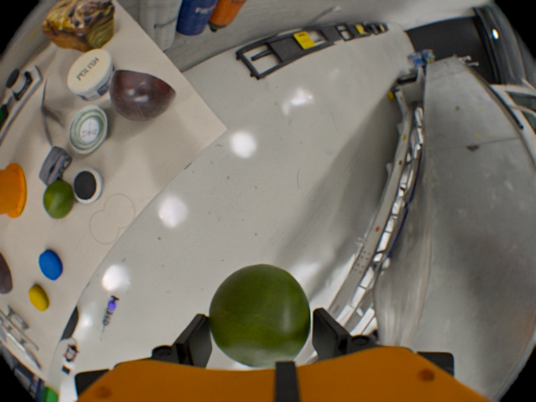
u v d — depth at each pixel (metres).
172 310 1.166
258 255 1.511
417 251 1.127
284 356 0.073
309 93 1.583
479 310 0.370
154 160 0.303
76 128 0.195
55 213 0.161
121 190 0.276
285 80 1.426
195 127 0.335
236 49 1.150
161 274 1.111
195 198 1.192
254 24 0.910
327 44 1.603
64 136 0.187
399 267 1.331
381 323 1.265
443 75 1.547
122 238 0.951
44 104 0.129
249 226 1.434
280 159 1.503
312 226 1.798
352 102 1.960
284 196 1.571
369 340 0.059
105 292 0.878
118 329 0.915
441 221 0.874
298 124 1.556
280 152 1.495
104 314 0.859
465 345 0.337
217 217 1.291
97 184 0.228
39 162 0.157
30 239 0.149
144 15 0.251
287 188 1.577
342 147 1.912
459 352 0.348
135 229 0.997
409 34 4.016
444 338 0.514
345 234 2.134
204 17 0.419
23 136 0.111
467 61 2.616
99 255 0.257
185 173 1.135
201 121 0.339
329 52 1.682
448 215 0.830
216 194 1.266
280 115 1.449
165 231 1.107
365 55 2.130
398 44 3.306
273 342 0.072
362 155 2.152
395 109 2.771
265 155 1.427
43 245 0.173
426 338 0.653
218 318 0.083
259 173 1.420
